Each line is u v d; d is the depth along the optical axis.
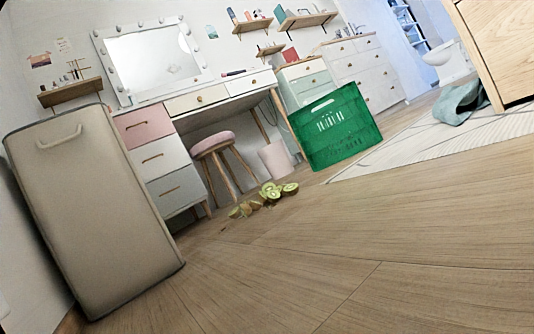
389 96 2.627
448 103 0.809
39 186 0.598
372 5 3.329
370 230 0.397
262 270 0.453
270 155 1.880
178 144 1.512
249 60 2.465
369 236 0.380
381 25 3.317
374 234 0.378
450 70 2.833
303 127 1.260
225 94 1.716
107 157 0.688
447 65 2.838
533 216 0.226
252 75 1.843
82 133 0.668
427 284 0.228
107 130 0.704
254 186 2.232
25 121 1.119
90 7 1.874
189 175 1.506
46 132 0.627
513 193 0.283
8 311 0.169
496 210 0.273
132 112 1.427
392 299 0.234
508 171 0.337
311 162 1.279
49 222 0.596
